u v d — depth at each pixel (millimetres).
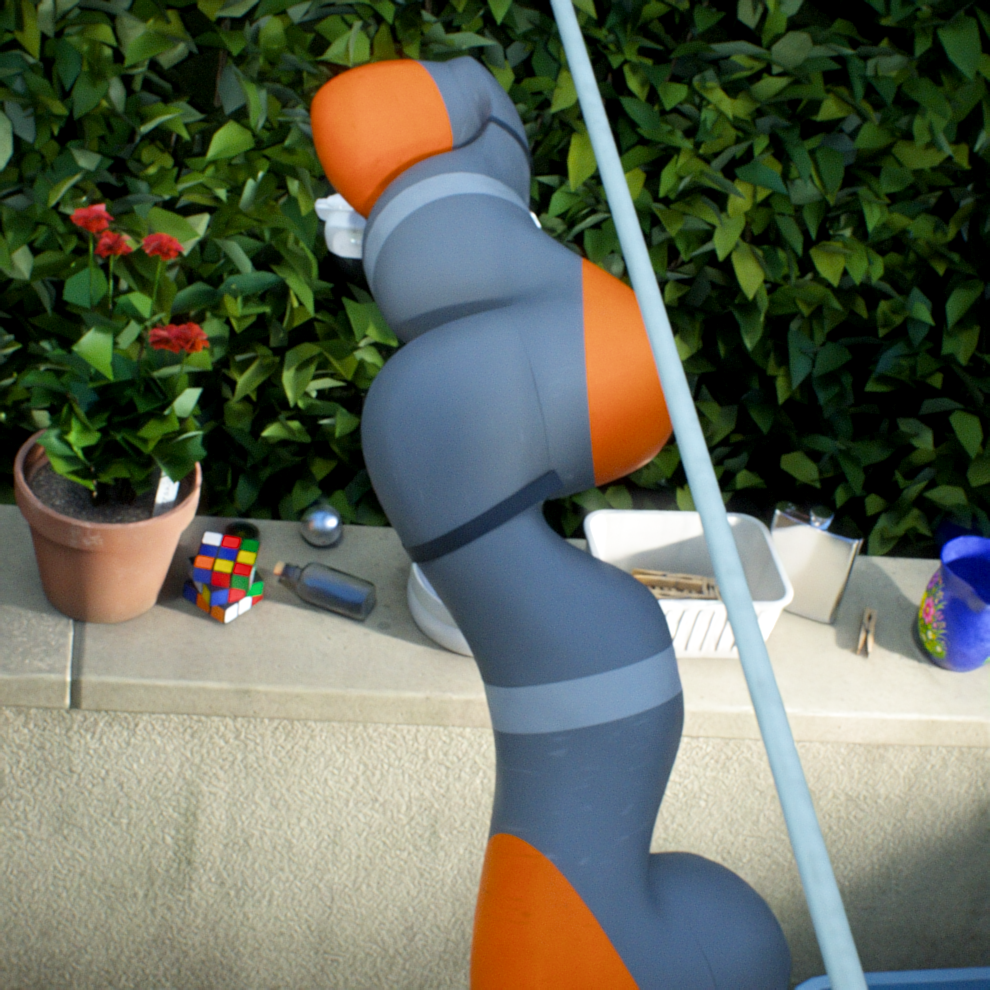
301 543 2219
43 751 2101
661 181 2245
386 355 2507
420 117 1719
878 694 2176
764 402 2553
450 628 2100
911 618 2284
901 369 2459
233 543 2109
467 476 1416
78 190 2110
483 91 1737
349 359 2376
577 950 1419
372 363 2391
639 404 1433
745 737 2149
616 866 1430
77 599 2044
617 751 1434
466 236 1551
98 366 1860
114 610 2057
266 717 2063
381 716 2078
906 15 2107
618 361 1426
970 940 2437
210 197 2293
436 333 1446
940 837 2321
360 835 2221
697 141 2254
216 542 2106
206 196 2274
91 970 2309
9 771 2113
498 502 1423
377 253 1597
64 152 2166
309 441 2417
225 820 2187
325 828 2209
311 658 2082
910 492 2535
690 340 2436
